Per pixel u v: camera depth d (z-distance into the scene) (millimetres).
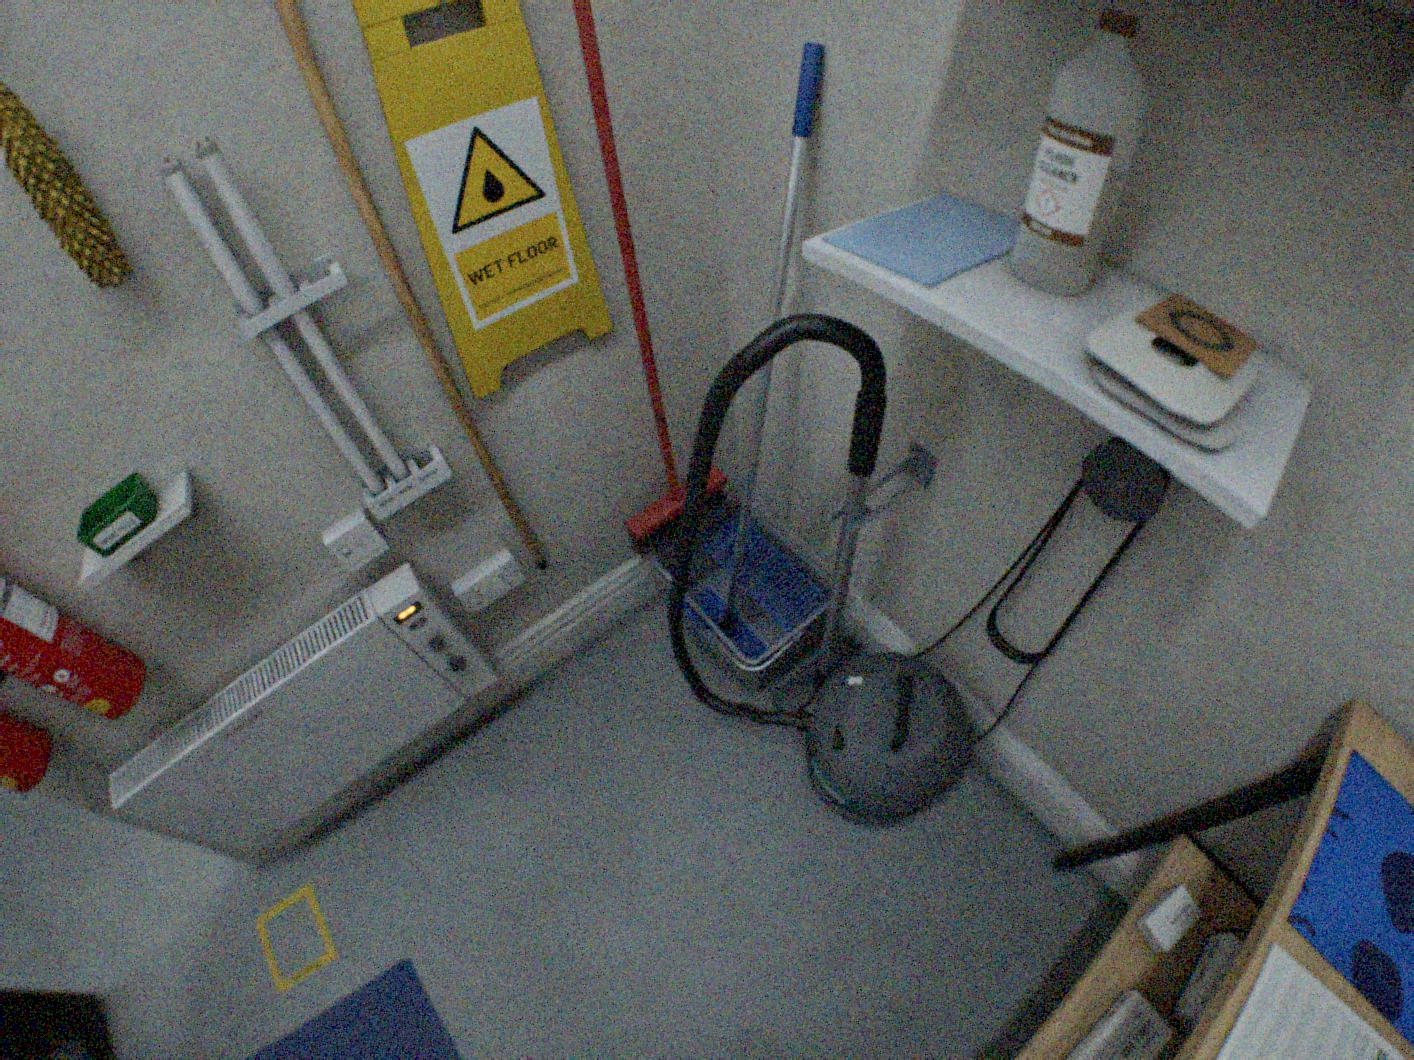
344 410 764
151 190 420
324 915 1139
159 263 472
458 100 571
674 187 891
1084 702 910
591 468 1203
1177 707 729
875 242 517
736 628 1560
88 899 1086
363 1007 1009
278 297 575
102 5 277
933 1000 1001
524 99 621
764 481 1481
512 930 1139
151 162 403
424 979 1063
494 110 608
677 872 1213
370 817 1298
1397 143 233
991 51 459
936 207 571
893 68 557
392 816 1301
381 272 679
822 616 1382
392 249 649
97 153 357
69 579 566
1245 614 568
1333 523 427
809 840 1239
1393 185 252
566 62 642
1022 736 1129
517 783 1353
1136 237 467
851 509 870
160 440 585
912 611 1240
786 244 803
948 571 1056
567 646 1522
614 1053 977
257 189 505
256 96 439
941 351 781
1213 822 661
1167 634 690
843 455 1134
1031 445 740
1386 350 317
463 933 1132
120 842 1206
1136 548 673
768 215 895
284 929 1109
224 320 568
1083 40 384
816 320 610
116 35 303
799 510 1414
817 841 1236
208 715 809
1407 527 358
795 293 965
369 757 1116
